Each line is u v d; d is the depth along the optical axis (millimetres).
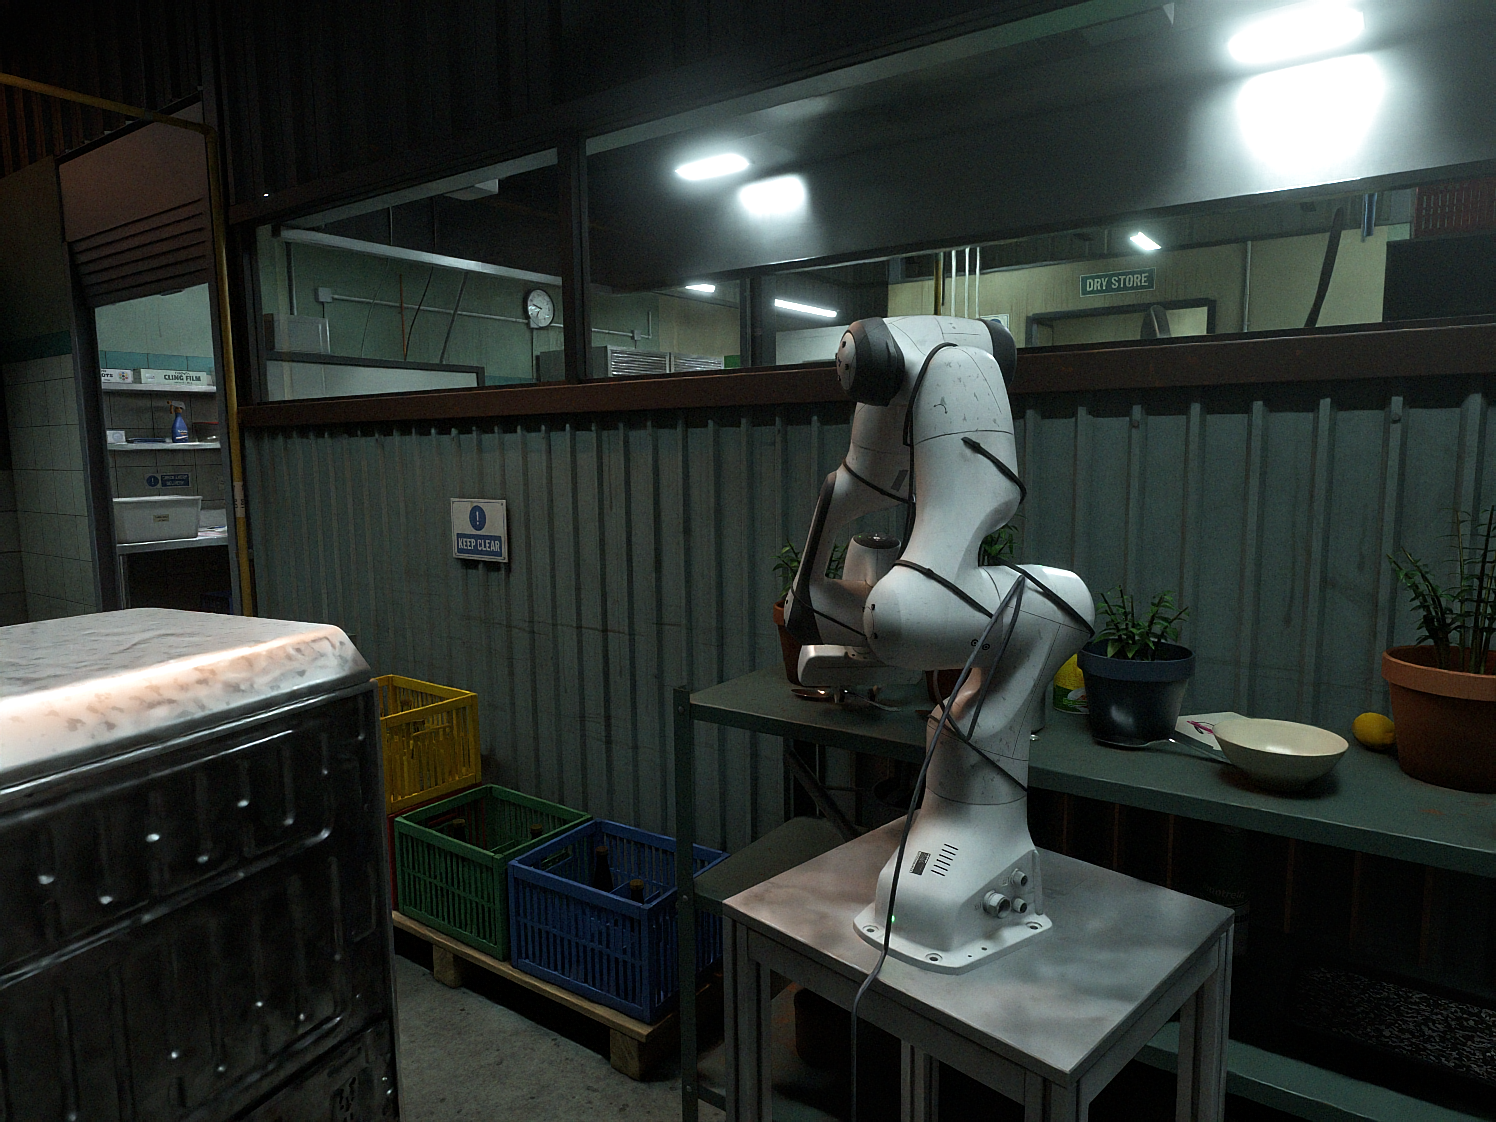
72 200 3908
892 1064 1653
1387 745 1283
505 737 2649
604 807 2430
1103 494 1643
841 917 1048
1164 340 1584
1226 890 1350
